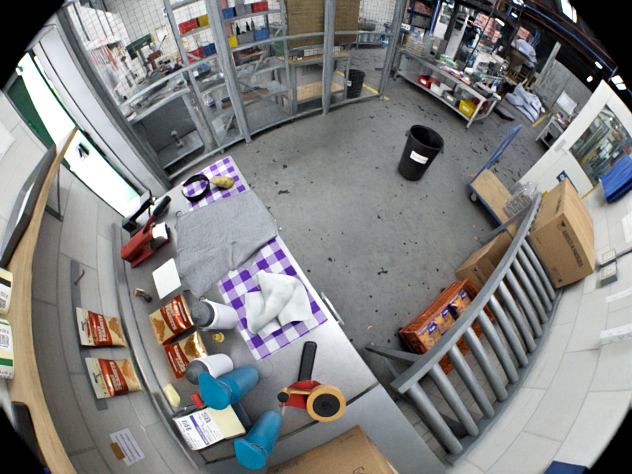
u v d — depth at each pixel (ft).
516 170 7.095
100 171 3.453
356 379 1.758
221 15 2.543
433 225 5.636
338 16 3.977
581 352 0.899
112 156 3.539
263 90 5.894
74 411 0.471
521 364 1.724
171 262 2.195
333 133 7.124
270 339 1.909
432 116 8.130
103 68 2.132
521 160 7.549
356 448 1.170
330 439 1.495
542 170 4.259
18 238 0.360
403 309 4.723
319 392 1.568
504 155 7.471
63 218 1.208
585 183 2.617
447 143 7.279
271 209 5.775
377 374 4.132
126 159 3.954
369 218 5.683
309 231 5.513
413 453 1.358
